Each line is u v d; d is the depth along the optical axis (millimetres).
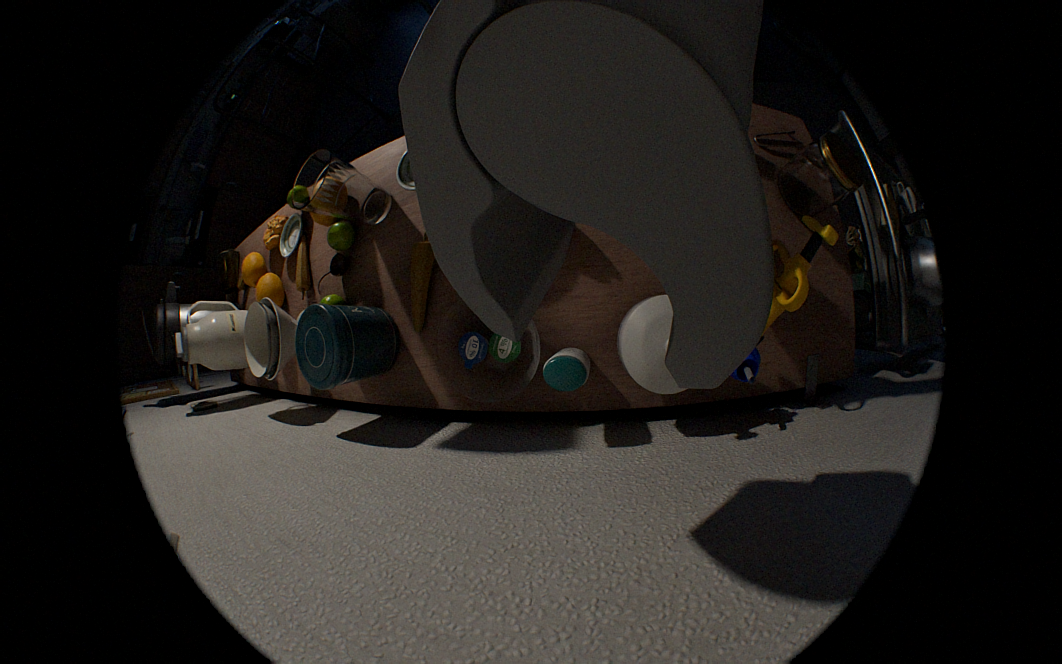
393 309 391
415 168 57
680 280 53
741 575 76
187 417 241
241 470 164
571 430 331
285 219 447
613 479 207
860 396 200
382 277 394
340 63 1570
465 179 55
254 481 155
